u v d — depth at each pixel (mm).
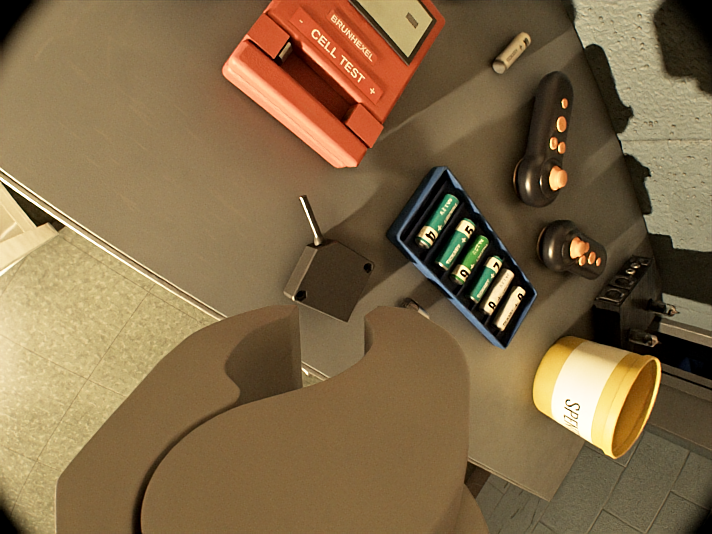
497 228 365
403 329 108
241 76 194
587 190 442
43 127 171
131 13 179
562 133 346
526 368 447
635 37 338
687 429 1296
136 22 182
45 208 180
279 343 121
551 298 444
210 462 56
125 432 61
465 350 378
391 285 310
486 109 326
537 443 509
